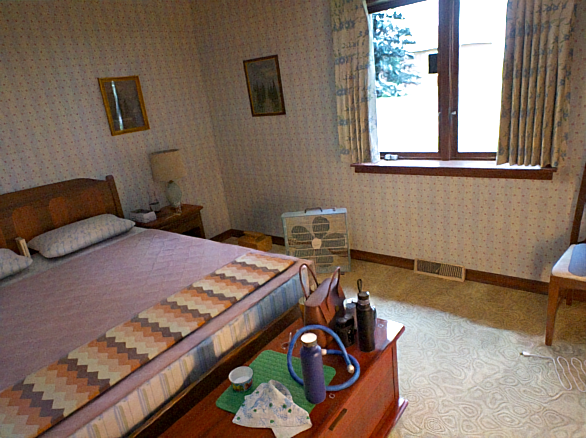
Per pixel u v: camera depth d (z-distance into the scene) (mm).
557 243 2660
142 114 3626
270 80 3610
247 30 3604
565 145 2346
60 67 3086
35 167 3023
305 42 3294
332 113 3354
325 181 3621
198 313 1847
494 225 2861
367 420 1670
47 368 1602
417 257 3310
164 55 3754
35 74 2963
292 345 1621
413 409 1999
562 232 2622
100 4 3268
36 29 2941
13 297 2302
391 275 3305
